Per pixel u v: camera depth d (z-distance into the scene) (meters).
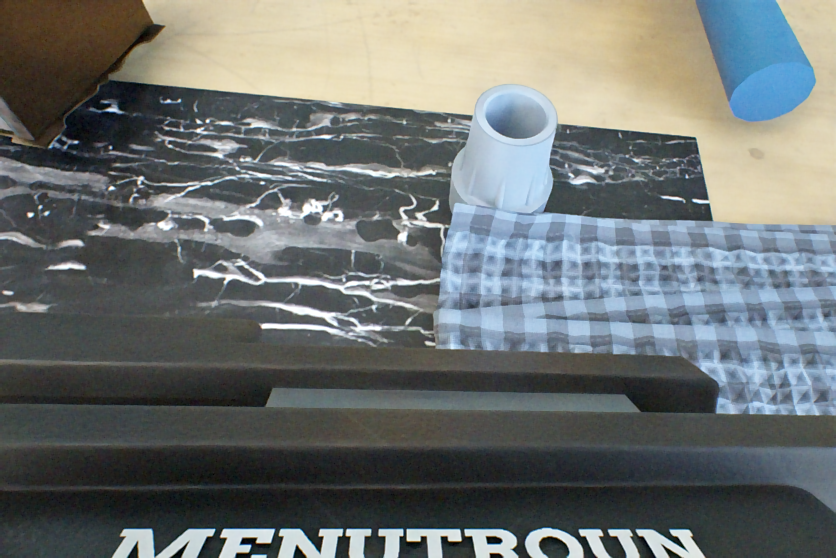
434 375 0.069
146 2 0.306
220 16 0.306
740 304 0.240
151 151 0.258
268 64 0.292
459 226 0.230
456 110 0.289
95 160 0.253
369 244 0.246
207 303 0.226
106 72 0.254
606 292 0.240
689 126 0.300
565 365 0.074
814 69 0.331
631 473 0.055
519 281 0.238
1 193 0.241
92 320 0.075
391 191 0.260
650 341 0.226
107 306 0.221
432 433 0.054
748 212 0.275
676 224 0.263
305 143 0.269
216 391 0.066
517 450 0.053
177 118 0.269
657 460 0.056
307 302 0.230
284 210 0.250
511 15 0.329
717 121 0.303
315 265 0.238
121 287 0.226
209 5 0.309
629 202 0.270
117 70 0.255
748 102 0.275
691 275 0.248
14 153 0.251
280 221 0.247
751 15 0.274
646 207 0.269
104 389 0.064
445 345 0.213
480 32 0.319
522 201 0.237
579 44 0.322
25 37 0.217
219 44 0.296
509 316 0.228
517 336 0.221
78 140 0.257
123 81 0.276
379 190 0.260
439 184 0.264
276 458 0.050
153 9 0.304
